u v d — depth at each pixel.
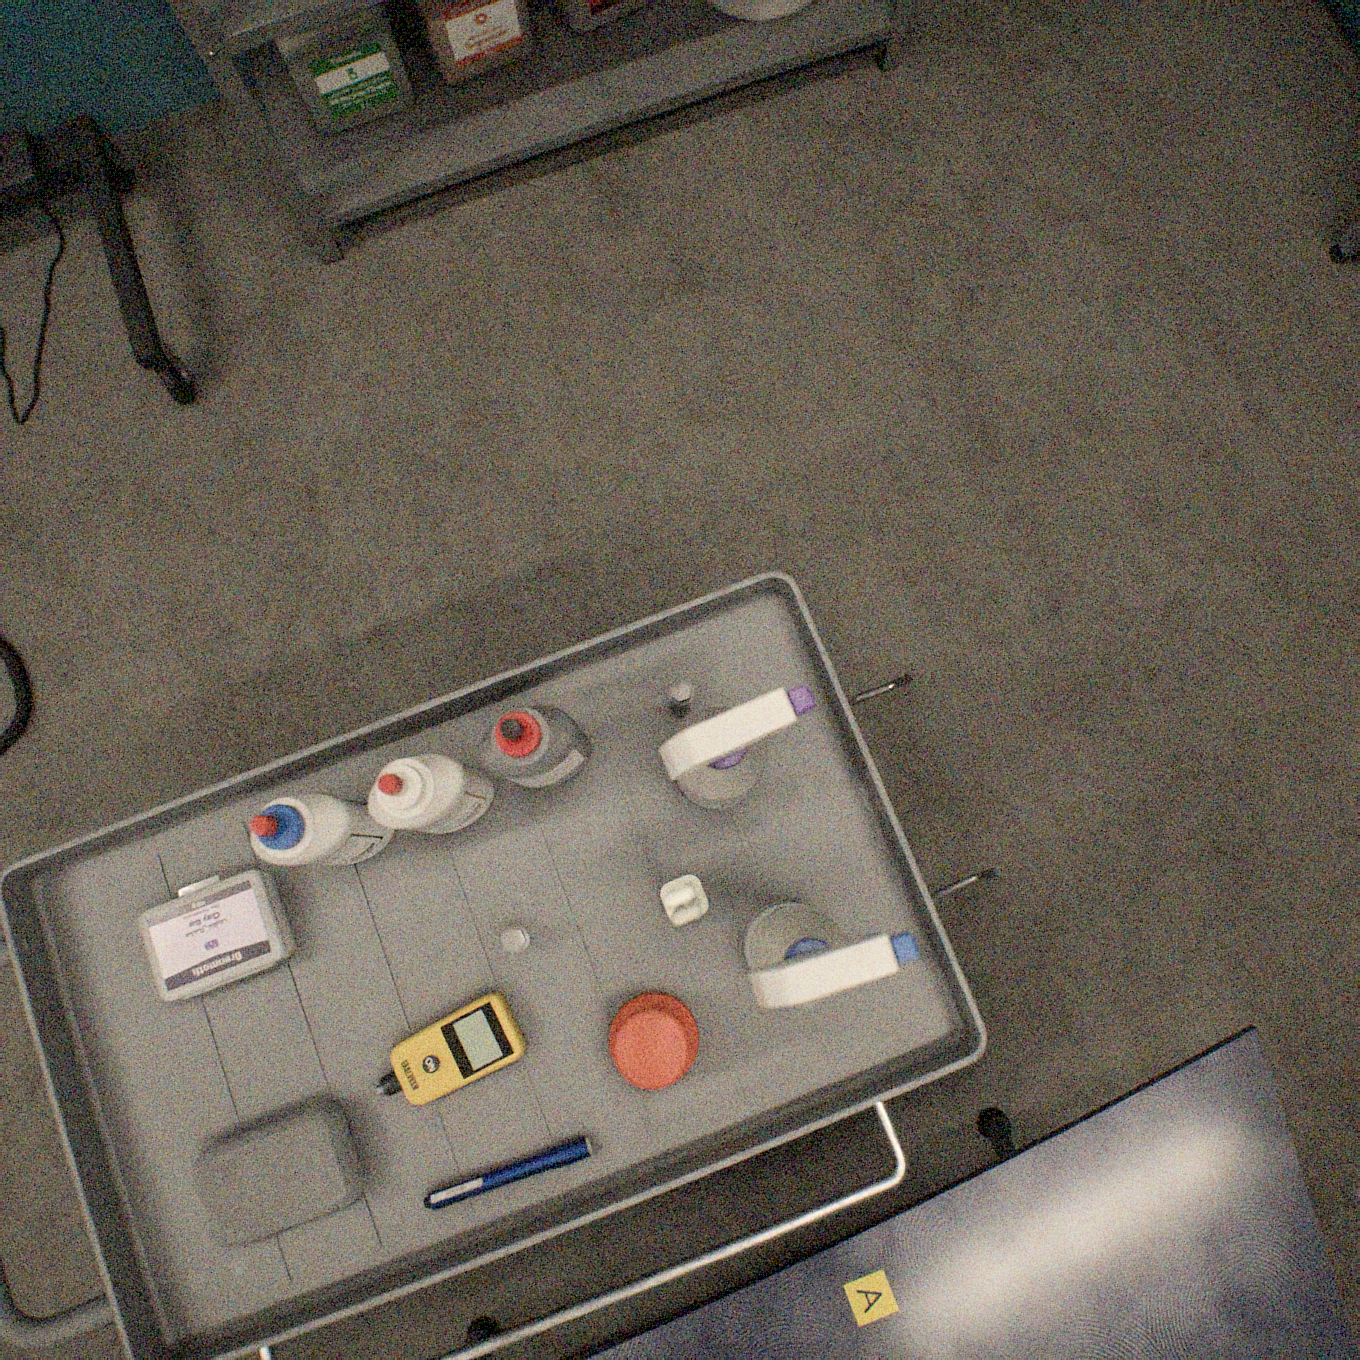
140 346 1.688
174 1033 0.832
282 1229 0.779
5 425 1.847
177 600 1.781
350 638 1.766
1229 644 1.752
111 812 1.713
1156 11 1.997
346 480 1.820
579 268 1.894
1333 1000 1.639
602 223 1.912
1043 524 1.795
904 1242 0.837
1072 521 1.796
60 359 1.871
